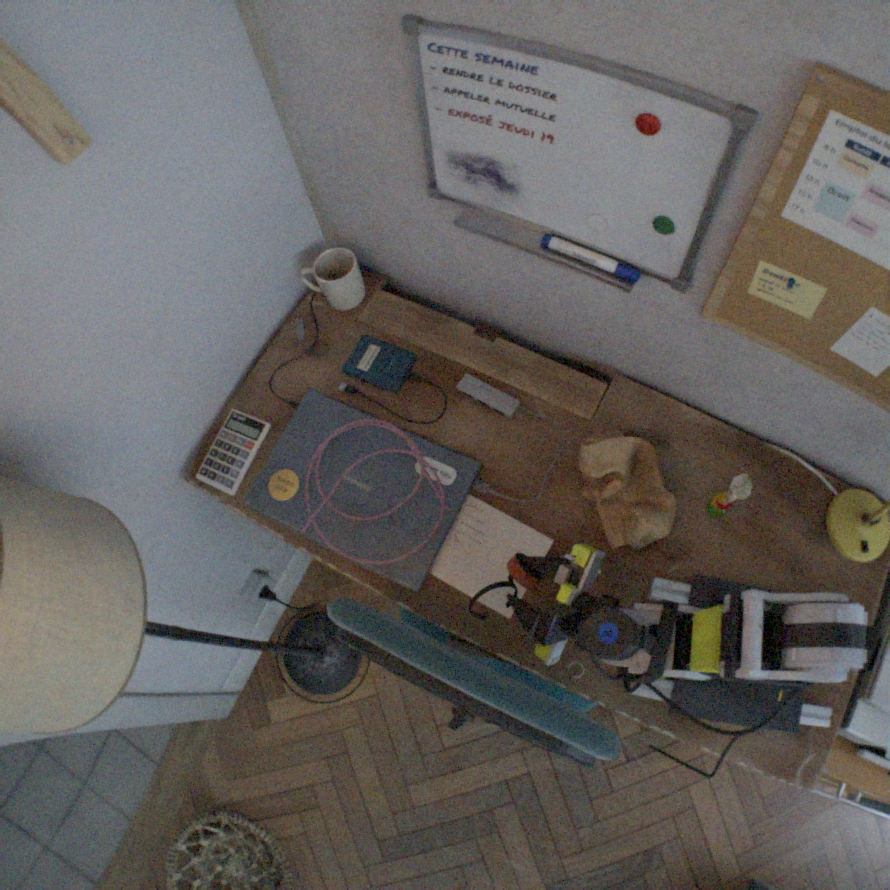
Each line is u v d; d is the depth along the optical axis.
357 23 0.540
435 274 0.997
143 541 0.893
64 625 0.422
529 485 0.915
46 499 0.458
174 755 1.407
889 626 0.860
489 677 0.621
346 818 1.382
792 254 0.584
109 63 0.471
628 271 0.721
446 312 1.104
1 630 0.360
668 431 0.949
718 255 0.661
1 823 1.317
